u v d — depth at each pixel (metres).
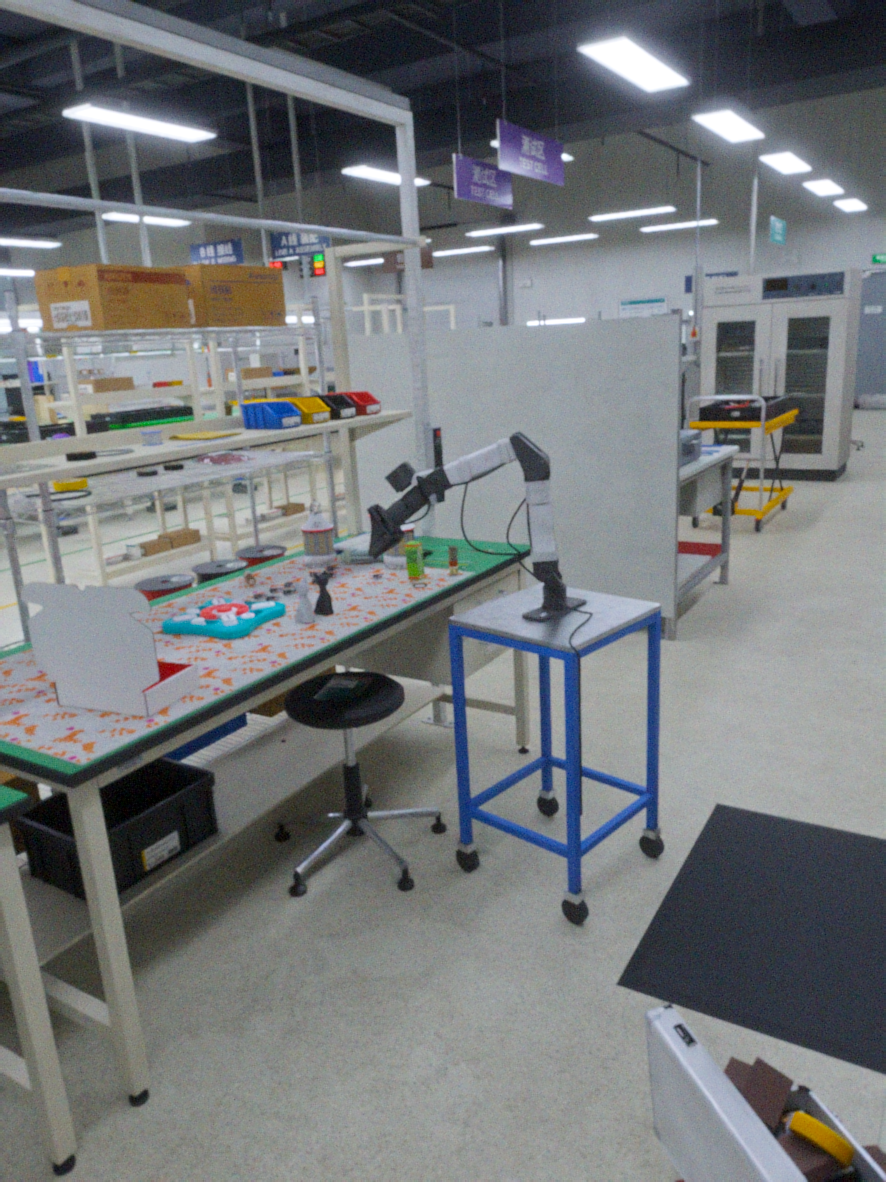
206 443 2.287
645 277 15.499
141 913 2.340
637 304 15.688
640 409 3.946
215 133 7.024
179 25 2.036
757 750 3.047
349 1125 1.668
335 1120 1.680
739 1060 1.735
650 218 15.198
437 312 17.762
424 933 2.199
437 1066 1.793
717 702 3.455
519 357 4.189
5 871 1.433
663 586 4.106
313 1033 1.897
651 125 9.711
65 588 1.692
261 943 2.195
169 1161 1.614
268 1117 1.695
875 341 13.890
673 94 8.830
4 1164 1.627
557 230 16.110
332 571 2.741
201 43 2.101
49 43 6.410
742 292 7.971
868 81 8.403
